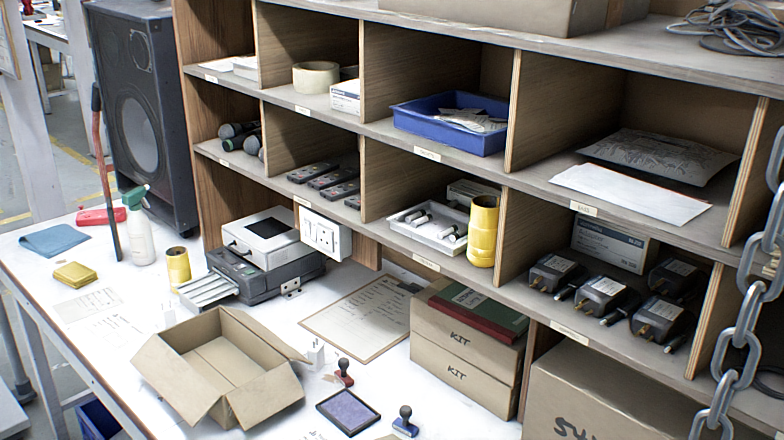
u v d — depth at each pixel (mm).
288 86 1434
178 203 1857
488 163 1030
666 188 923
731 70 733
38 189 2403
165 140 1765
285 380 1291
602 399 1051
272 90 1405
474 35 944
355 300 1657
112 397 1374
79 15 4405
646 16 1041
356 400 1320
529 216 1079
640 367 916
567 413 1106
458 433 1255
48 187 2426
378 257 1348
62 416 2251
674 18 1046
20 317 2039
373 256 1352
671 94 1114
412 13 1051
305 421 1281
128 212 2114
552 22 887
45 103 5737
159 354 1338
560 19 877
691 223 846
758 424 814
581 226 1178
